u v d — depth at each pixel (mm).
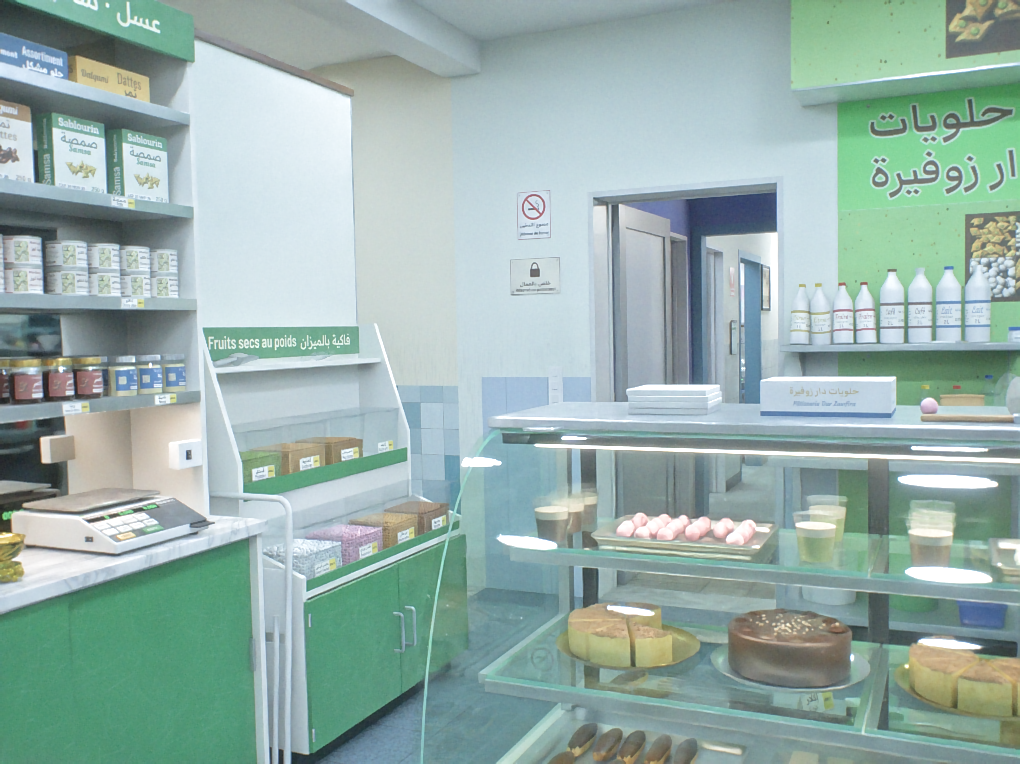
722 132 4825
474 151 5394
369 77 5646
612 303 5423
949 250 4431
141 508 2669
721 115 4822
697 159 4884
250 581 2945
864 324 4463
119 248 2782
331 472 3701
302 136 3951
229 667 2860
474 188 5407
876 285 4568
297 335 3882
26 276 2460
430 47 4855
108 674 2450
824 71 4289
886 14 4172
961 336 4431
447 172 5471
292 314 3894
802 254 4700
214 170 3481
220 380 3490
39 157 2558
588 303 5168
